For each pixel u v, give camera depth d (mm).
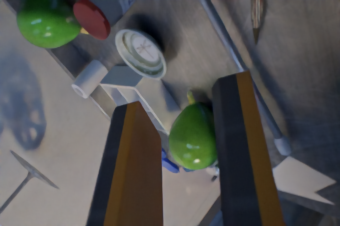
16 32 632
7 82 650
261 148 52
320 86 292
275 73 317
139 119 79
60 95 724
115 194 61
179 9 334
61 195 803
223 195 51
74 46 632
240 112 60
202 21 326
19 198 739
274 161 470
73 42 617
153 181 80
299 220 1943
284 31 269
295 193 508
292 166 444
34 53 664
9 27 622
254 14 263
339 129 322
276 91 338
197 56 382
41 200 774
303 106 329
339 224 2095
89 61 645
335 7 223
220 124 61
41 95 698
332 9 226
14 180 719
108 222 58
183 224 1134
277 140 384
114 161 68
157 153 88
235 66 324
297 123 359
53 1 440
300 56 279
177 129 456
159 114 515
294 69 296
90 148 812
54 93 714
